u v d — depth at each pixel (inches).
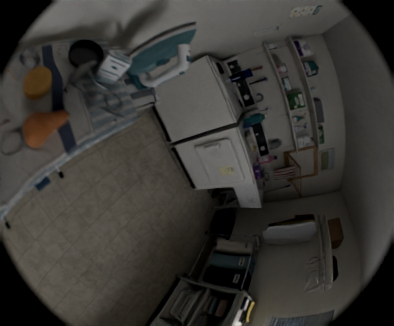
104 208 37.81
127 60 10.57
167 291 46.03
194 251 69.15
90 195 34.83
